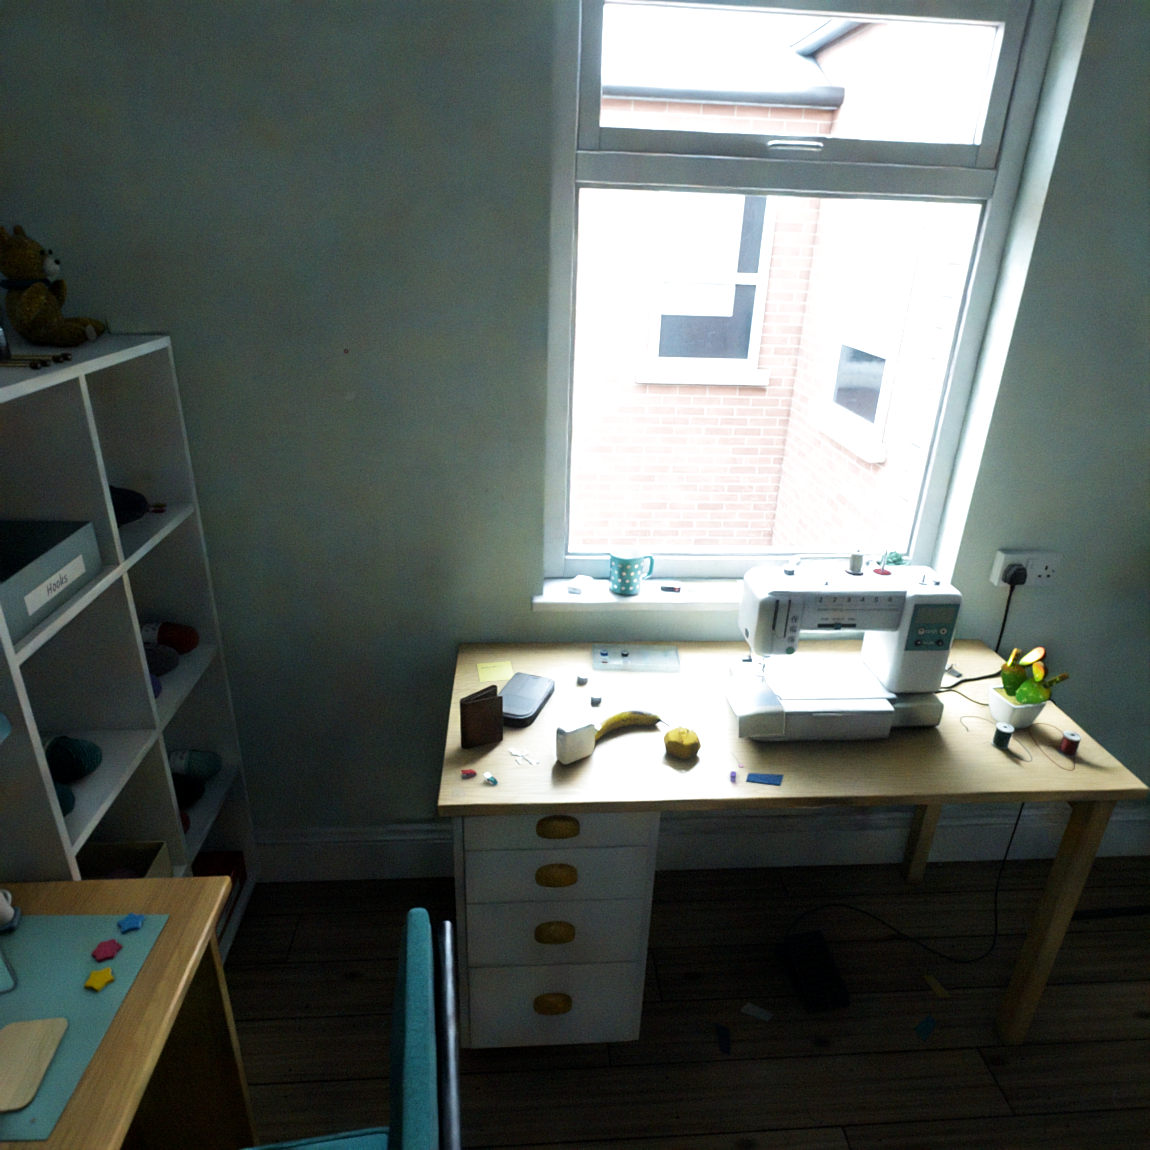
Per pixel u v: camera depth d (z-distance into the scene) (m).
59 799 1.215
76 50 1.365
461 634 1.885
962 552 1.896
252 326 1.569
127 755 1.418
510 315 1.597
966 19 1.539
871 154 1.624
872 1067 1.706
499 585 1.840
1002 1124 1.604
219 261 1.517
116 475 1.625
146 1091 1.301
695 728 1.567
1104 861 2.304
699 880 2.183
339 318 1.575
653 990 1.861
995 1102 1.645
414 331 1.596
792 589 1.484
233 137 1.435
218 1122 1.346
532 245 1.547
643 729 1.560
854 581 1.527
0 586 1.063
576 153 1.577
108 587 1.370
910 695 1.594
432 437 1.686
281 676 1.894
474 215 1.517
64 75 1.378
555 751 1.453
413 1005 0.820
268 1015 1.769
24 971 1.016
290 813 2.061
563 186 1.598
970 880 2.217
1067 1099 1.656
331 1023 1.756
